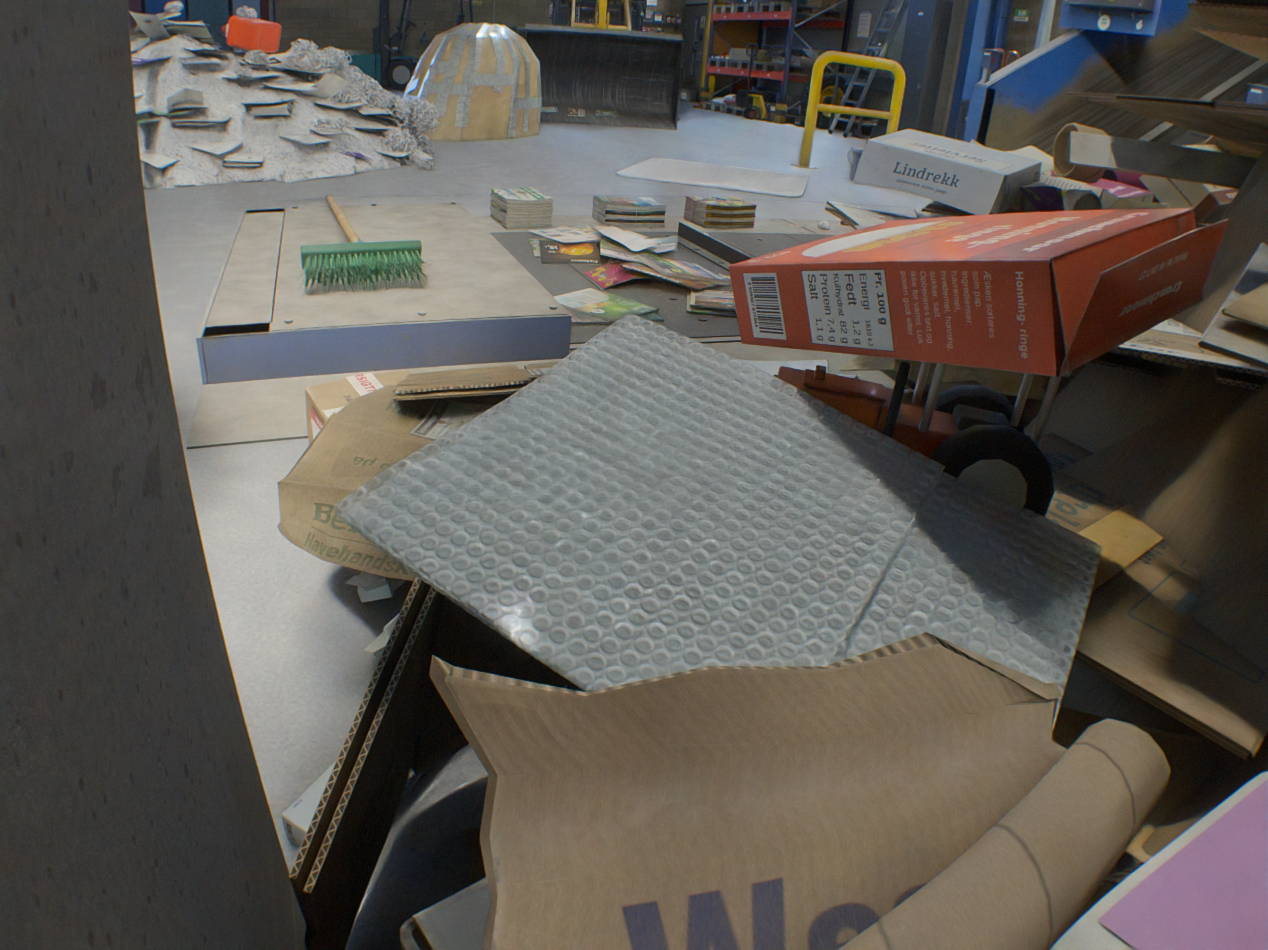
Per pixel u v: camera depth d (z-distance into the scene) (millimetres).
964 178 1019
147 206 3492
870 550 451
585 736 307
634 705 316
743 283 585
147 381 307
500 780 294
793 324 554
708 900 279
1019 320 397
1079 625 419
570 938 261
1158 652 445
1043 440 795
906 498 482
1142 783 293
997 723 353
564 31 8494
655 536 434
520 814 292
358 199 3758
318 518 901
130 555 255
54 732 163
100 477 229
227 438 1453
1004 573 446
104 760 195
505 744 299
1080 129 1022
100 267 244
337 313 1788
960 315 429
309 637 999
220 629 422
